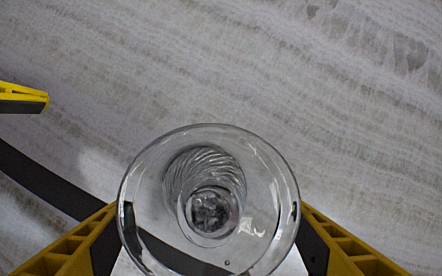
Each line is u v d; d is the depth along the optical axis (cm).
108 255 12.2
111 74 26.9
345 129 27.6
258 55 27.7
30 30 26.8
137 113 26.7
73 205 25.8
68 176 26.0
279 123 27.3
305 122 27.4
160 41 27.3
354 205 27.1
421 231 27.3
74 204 25.8
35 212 25.6
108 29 27.2
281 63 27.7
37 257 8.9
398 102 28.1
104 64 26.9
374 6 28.7
